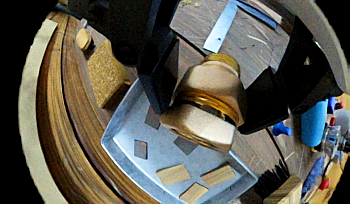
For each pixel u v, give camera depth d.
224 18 0.111
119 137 0.143
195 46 0.125
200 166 0.131
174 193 0.139
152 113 0.127
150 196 0.121
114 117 0.112
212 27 0.119
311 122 0.074
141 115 0.135
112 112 0.145
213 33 0.116
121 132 0.142
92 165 0.087
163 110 0.059
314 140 0.067
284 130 0.093
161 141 0.134
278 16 0.094
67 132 0.074
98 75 0.116
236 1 0.101
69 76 0.115
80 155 0.077
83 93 0.142
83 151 0.087
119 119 0.127
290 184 0.058
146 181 0.129
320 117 0.056
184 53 0.126
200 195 0.128
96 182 0.072
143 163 0.141
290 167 0.114
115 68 0.113
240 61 0.118
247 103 0.058
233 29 0.115
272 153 0.120
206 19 0.118
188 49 0.125
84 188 0.052
